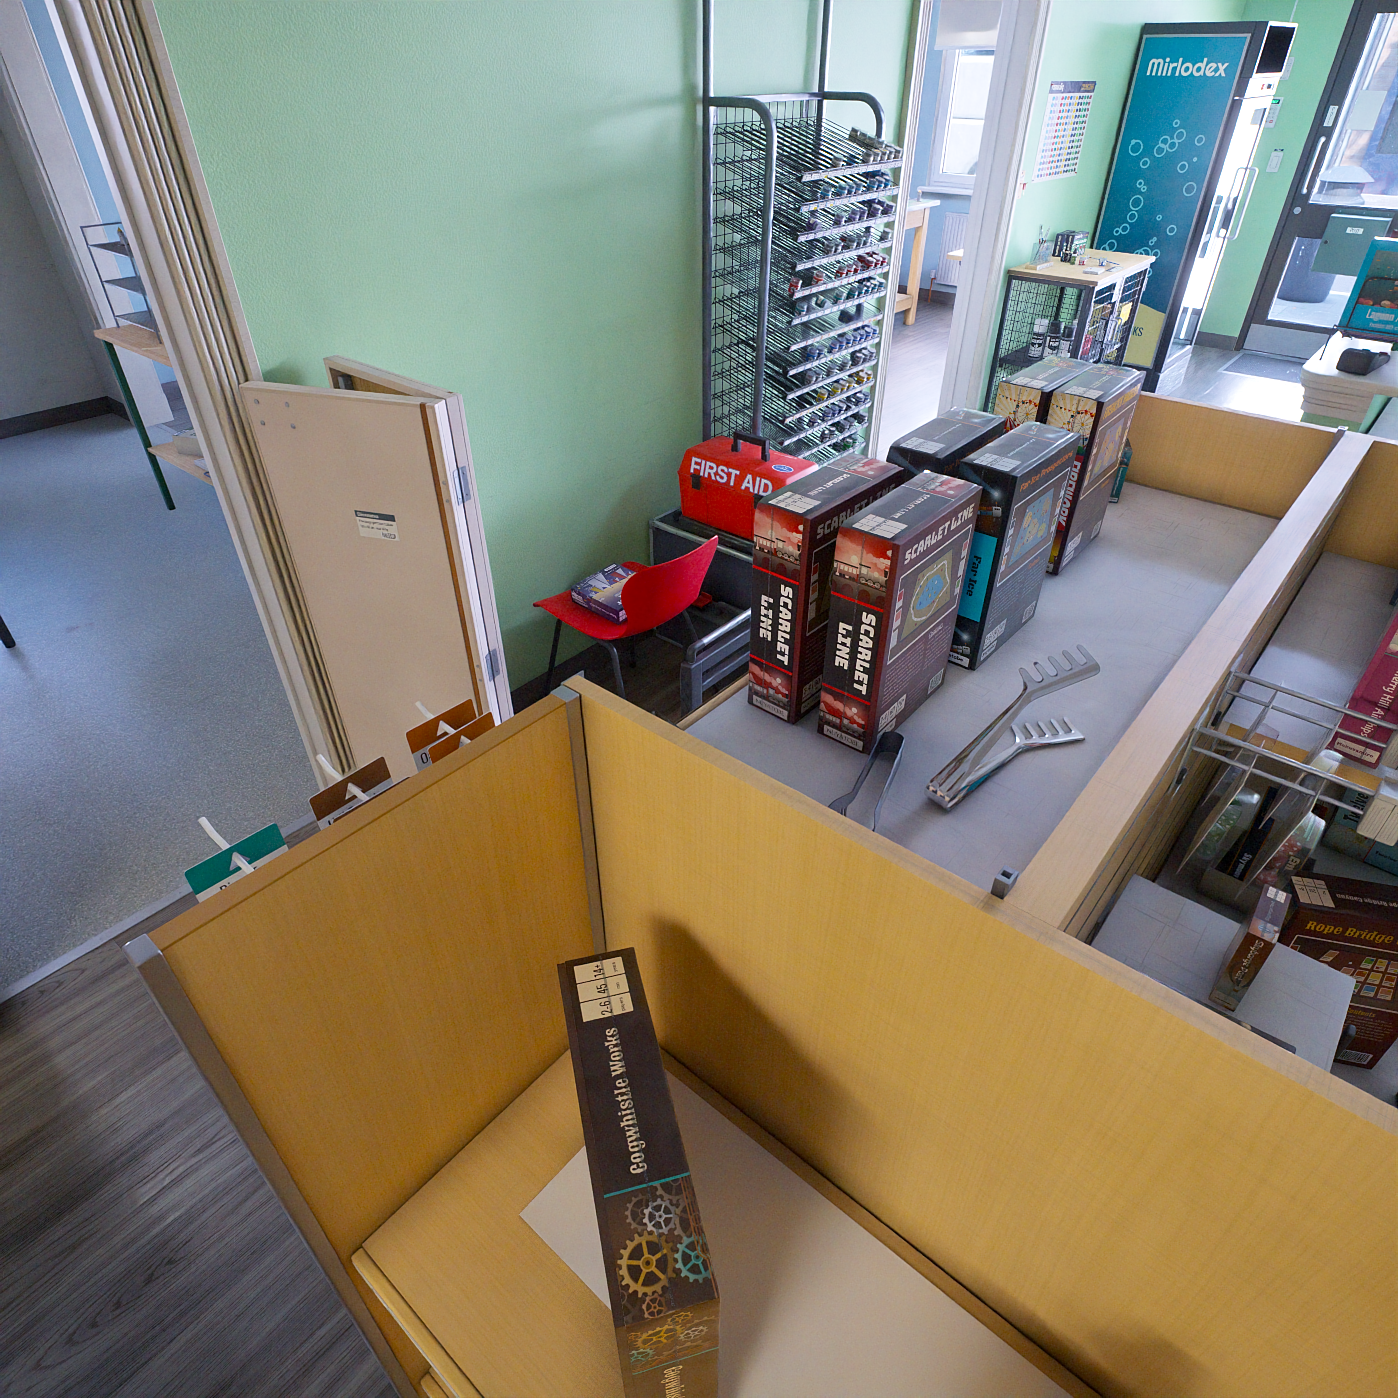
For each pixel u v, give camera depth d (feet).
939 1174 2.594
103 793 8.815
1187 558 4.427
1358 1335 1.838
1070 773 3.104
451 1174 3.066
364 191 6.426
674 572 8.089
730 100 8.269
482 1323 2.706
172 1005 1.967
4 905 7.655
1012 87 13.132
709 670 9.481
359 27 5.986
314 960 2.253
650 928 3.069
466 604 6.563
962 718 3.361
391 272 6.813
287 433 6.121
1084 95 14.737
